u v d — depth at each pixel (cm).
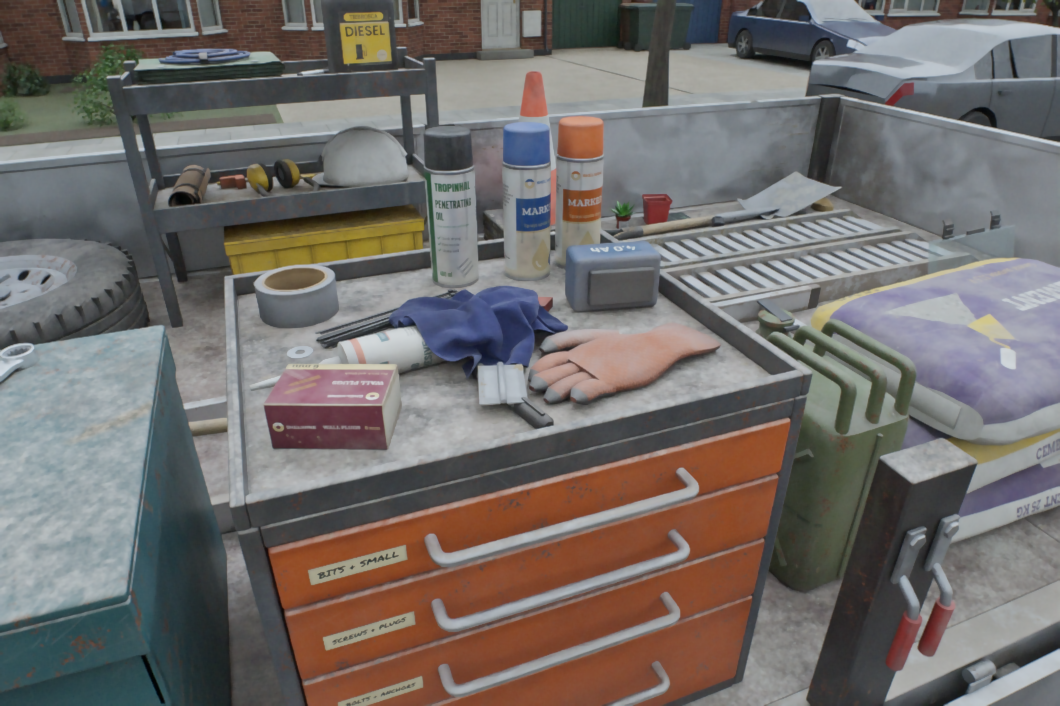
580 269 88.2
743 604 86.9
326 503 57.9
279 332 86.9
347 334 84.1
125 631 54.9
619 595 76.9
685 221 263.1
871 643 83.6
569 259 90.4
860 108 281.6
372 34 193.4
